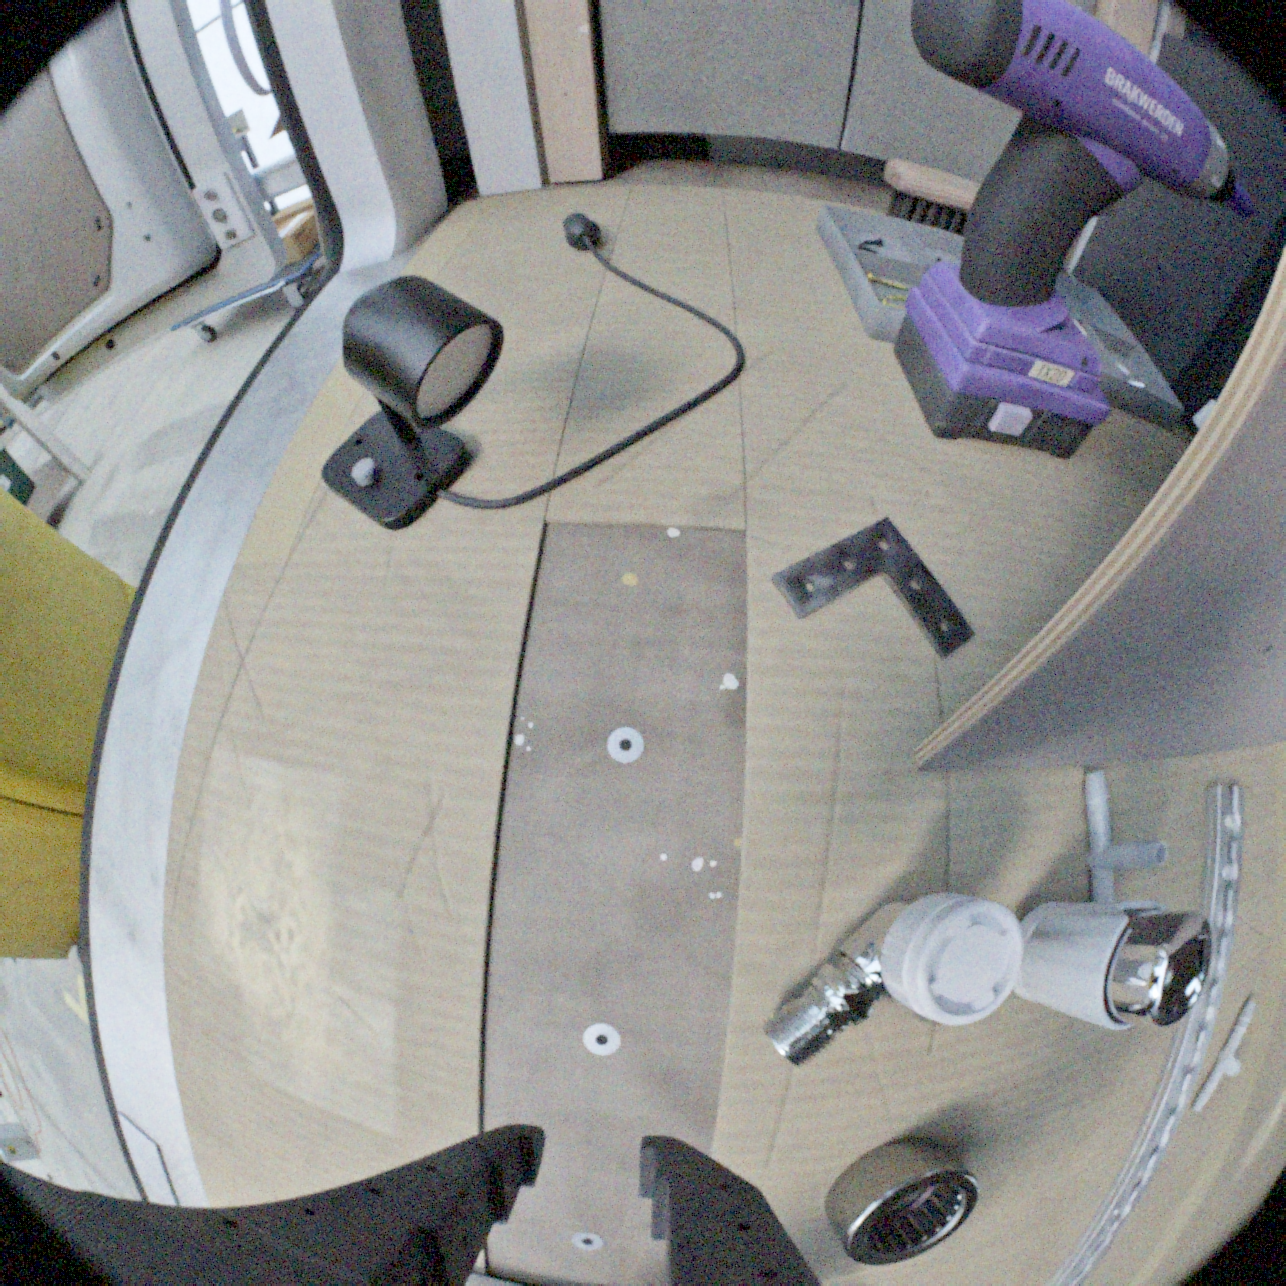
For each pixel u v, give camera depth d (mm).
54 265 201
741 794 164
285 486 218
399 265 302
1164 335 221
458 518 204
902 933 106
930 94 212
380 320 118
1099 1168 77
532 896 154
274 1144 104
